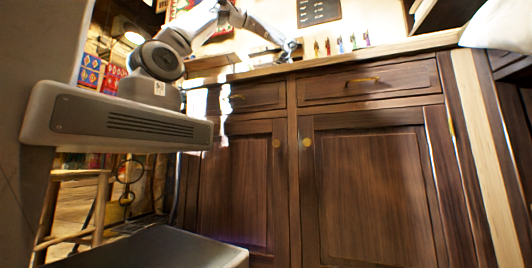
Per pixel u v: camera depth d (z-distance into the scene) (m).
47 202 0.709
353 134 0.516
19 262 0.213
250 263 0.534
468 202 0.407
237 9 0.667
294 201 0.527
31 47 0.236
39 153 0.234
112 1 3.955
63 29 0.264
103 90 1.325
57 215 1.462
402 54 0.502
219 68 1.451
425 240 0.421
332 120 0.534
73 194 2.359
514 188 0.356
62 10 0.265
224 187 0.610
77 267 0.373
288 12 1.340
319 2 1.255
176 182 0.803
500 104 0.377
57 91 0.223
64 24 0.265
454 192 0.418
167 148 0.352
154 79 0.413
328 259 0.480
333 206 0.495
